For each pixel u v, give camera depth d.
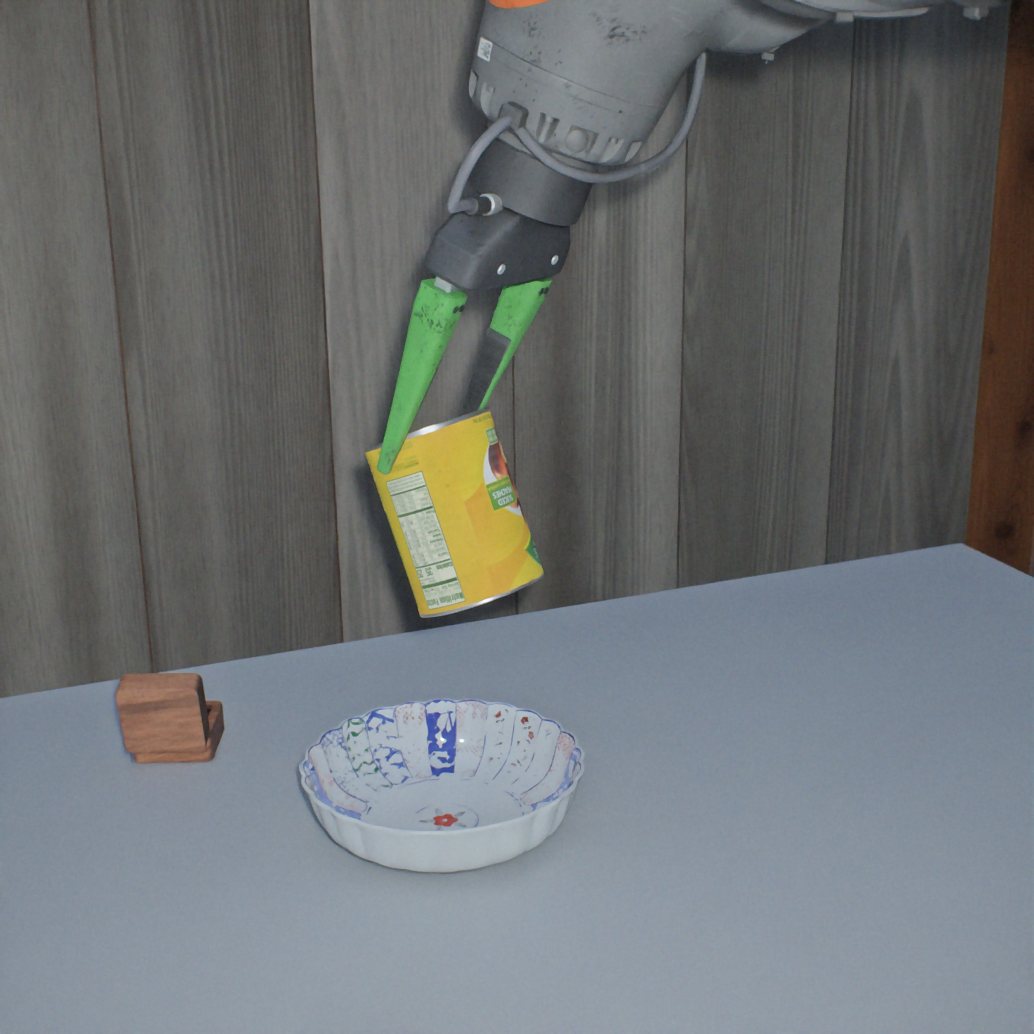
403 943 0.852
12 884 0.916
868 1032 0.772
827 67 1.467
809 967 0.825
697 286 1.483
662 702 1.146
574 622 1.300
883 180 1.527
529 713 1.012
